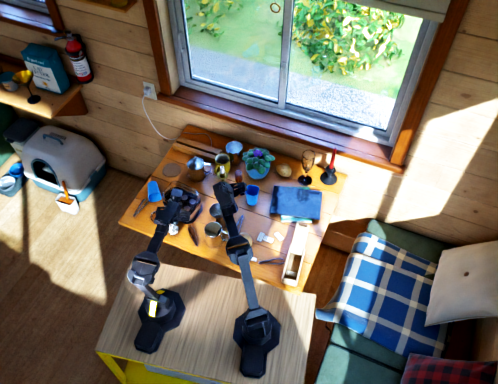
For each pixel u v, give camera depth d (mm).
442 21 1606
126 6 2123
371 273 2405
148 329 2020
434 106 1921
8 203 3322
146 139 3019
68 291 2898
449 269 2252
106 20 2354
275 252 2183
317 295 2846
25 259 3042
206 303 2144
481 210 2245
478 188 2150
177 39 2363
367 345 2192
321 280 2906
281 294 2163
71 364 2626
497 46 1631
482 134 1924
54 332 2741
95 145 3263
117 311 2130
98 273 2969
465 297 2077
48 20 2596
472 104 1840
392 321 2250
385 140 2290
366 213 2634
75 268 2994
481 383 1817
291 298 2150
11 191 3384
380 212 2575
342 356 2164
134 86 2659
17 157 3587
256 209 2334
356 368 2130
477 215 2281
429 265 2433
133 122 2936
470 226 2359
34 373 2601
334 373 2118
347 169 2427
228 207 2000
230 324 2081
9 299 2874
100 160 3311
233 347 2019
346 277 2408
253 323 1937
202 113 2584
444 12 1587
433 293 2254
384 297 2323
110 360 2166
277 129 2391
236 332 2049
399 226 2597
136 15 2242
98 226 3186
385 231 2570
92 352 2665
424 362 2024
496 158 1984
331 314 2286
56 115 2788
